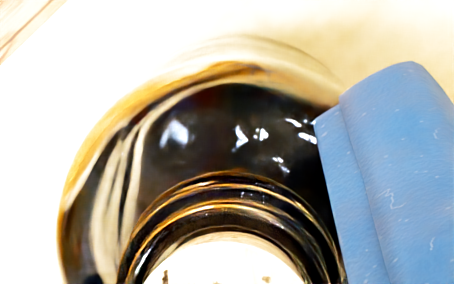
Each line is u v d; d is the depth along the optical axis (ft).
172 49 0.628
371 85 0.351
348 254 0.283
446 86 0.615
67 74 0.637
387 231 0.275
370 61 0.617
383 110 0.332
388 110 0.330
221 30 0.624
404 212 0.277
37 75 0.639
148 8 0.627
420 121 0.317
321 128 0.355
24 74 0.640
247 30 0.622
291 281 0.302
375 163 0.310
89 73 0.635
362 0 0.613
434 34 0.612
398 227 0.273
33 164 0.646
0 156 0.648
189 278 0.306
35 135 0.644
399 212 0.279
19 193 0.649
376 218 0.285
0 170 0.649
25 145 0.645
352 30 0.616
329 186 0.320
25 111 0.642
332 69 0.620
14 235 0.653
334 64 0.620
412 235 0.265
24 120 0.643
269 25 0.621
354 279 0.272
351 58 0.618
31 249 0.653
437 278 0.245
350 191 0.309
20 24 3.486
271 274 0.303
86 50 0.634
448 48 0.612
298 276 0.303
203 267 0.305
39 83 0.639
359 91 0.352
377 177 0.303
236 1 0.621
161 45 0.629
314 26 0.618
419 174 0.291
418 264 0.253
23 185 0.648
